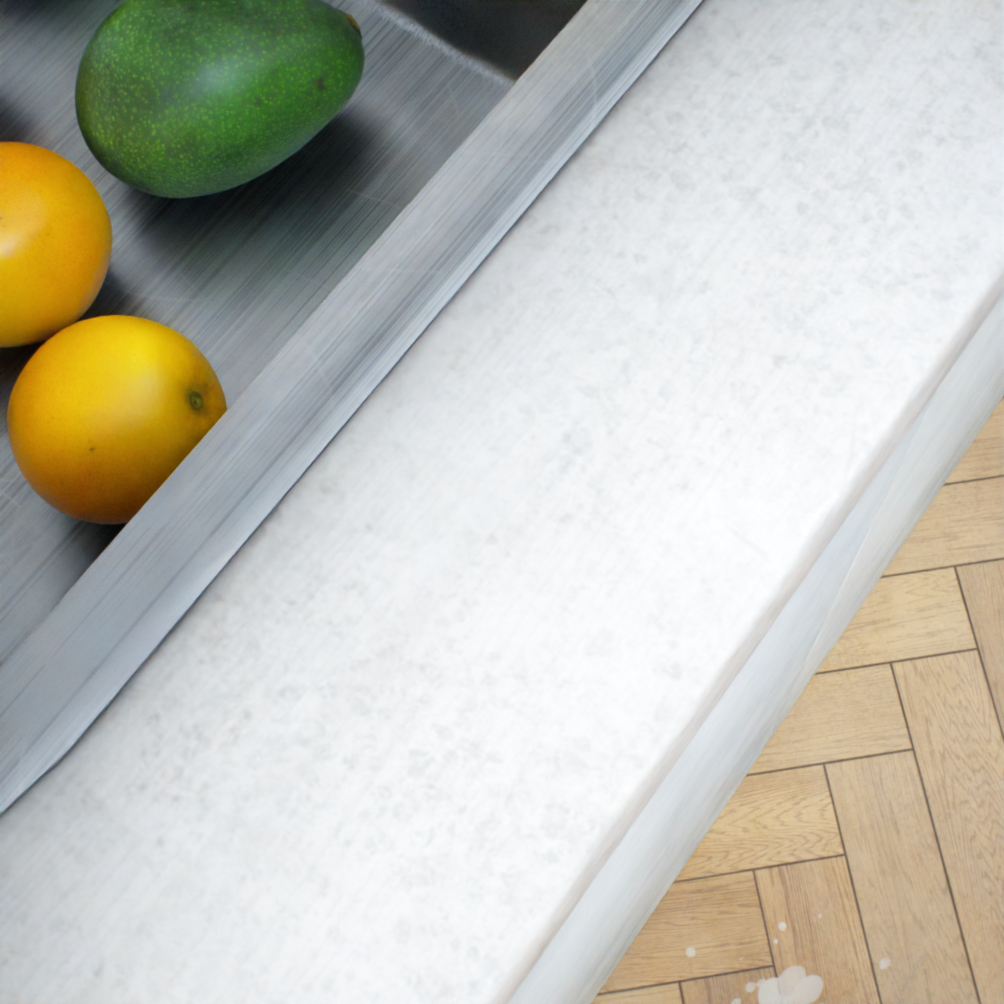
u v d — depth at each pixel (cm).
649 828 68.7
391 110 61.3
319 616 35.2
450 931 32.6
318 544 35.9
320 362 37.5
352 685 34.6
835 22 41.3
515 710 34.3
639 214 39.1
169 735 34.2
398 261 38.6
